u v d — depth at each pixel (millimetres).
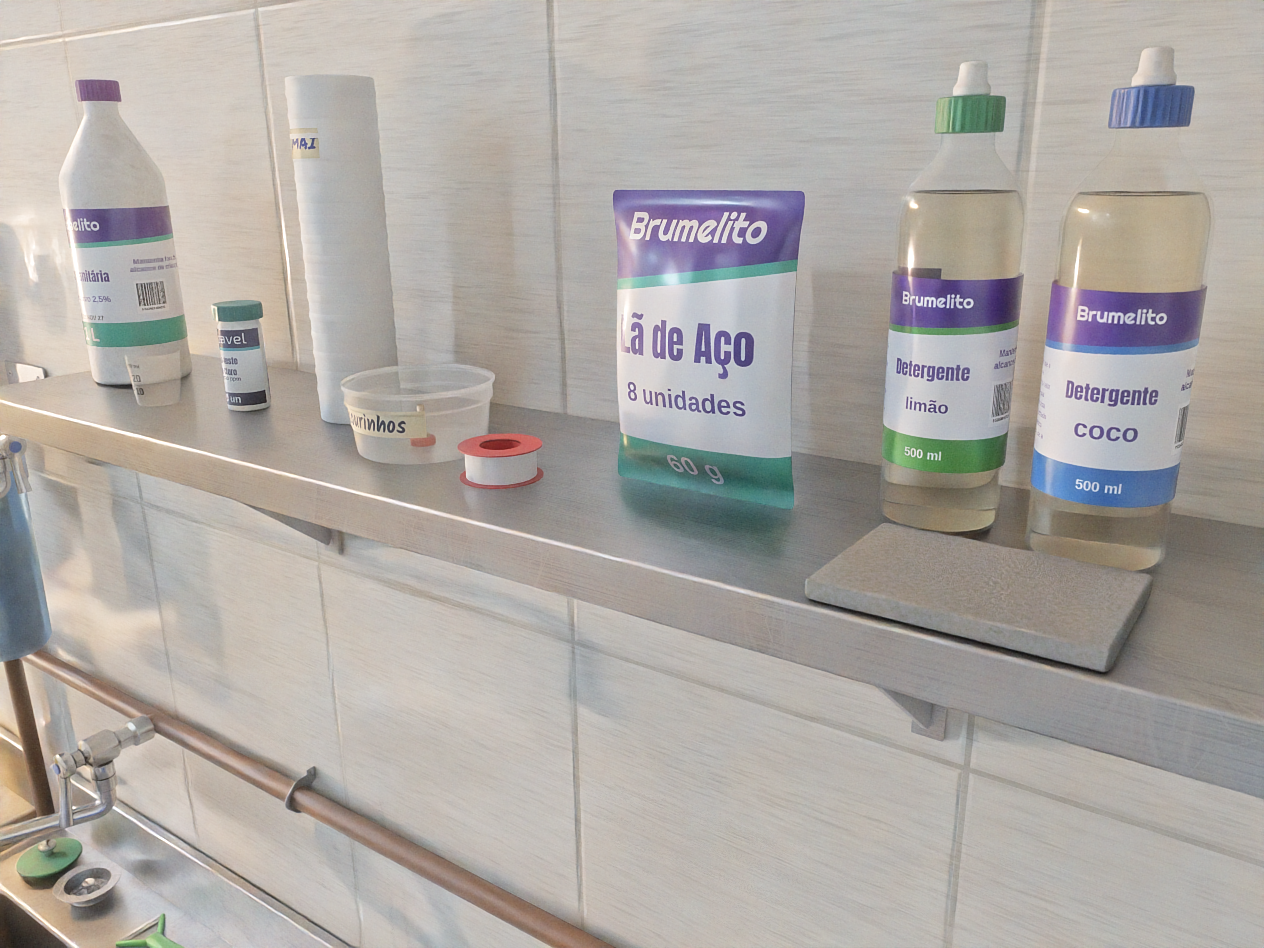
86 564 1342
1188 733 364
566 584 525
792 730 741
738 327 530
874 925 742
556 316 771
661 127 678
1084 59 524
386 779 1061
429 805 1028
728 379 541
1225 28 487
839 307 637
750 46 627
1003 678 399
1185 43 497
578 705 865
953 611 411
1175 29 498
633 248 565
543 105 729
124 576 1288
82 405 837
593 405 772
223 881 1301
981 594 426
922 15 565
